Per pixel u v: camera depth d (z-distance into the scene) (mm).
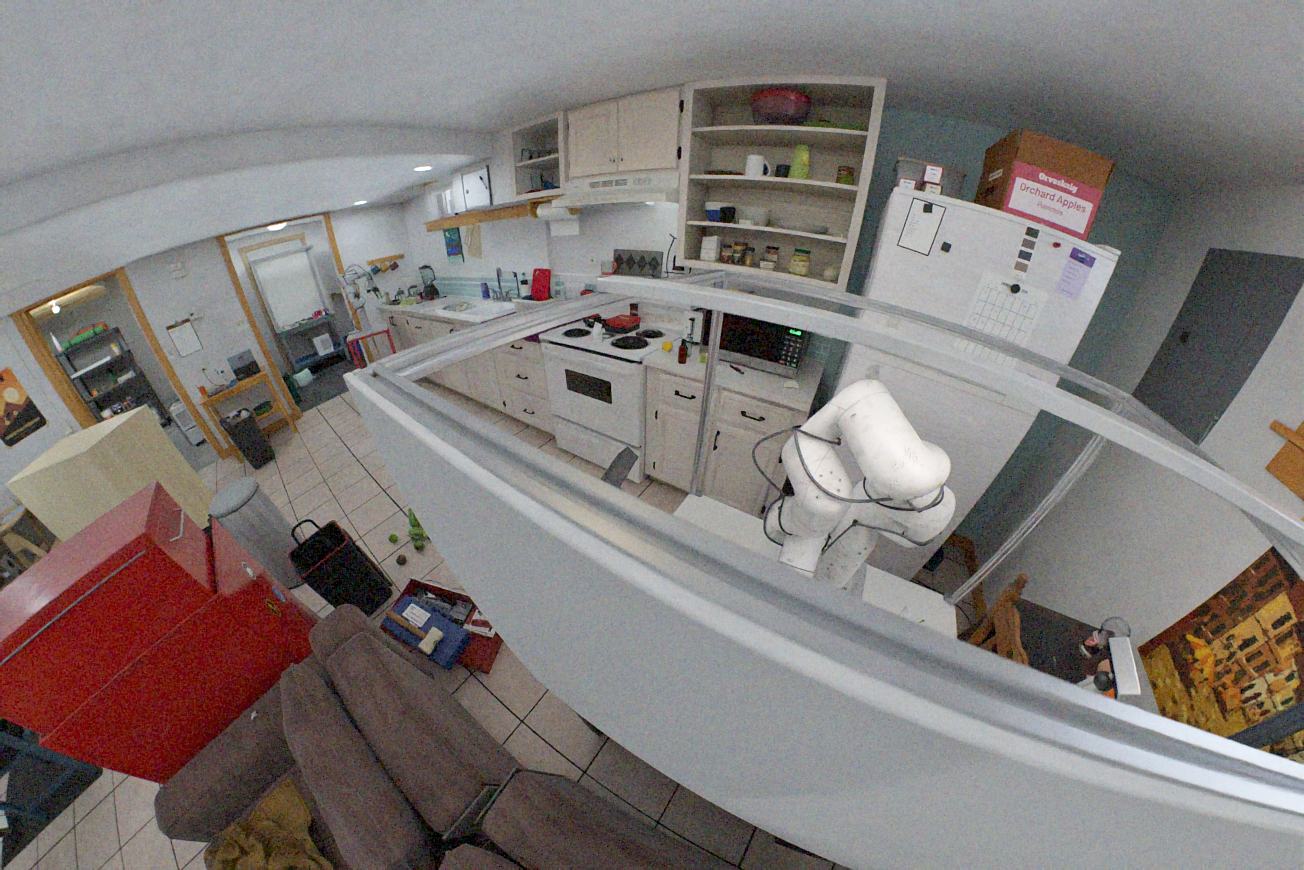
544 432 2679
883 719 55
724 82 990
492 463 112
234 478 1971
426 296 3118
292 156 860
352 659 647
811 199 1336
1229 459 308
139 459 855
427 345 223
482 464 112
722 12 566
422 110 1071
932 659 61
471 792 481
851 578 750
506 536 118
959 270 712
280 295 3289
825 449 452
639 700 157
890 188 1130
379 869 296
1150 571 506
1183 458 116
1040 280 590
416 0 397
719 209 1440
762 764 118
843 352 1555
